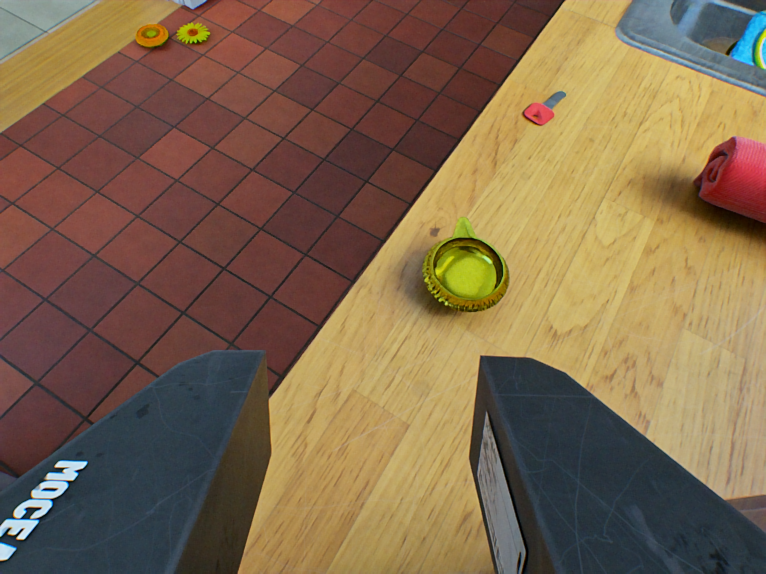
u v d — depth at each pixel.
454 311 0.349
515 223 0.389
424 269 0.344
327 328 0.338
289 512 0.282
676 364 0.337
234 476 0.078
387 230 1.465
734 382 0.333
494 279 0.353
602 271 0.371
